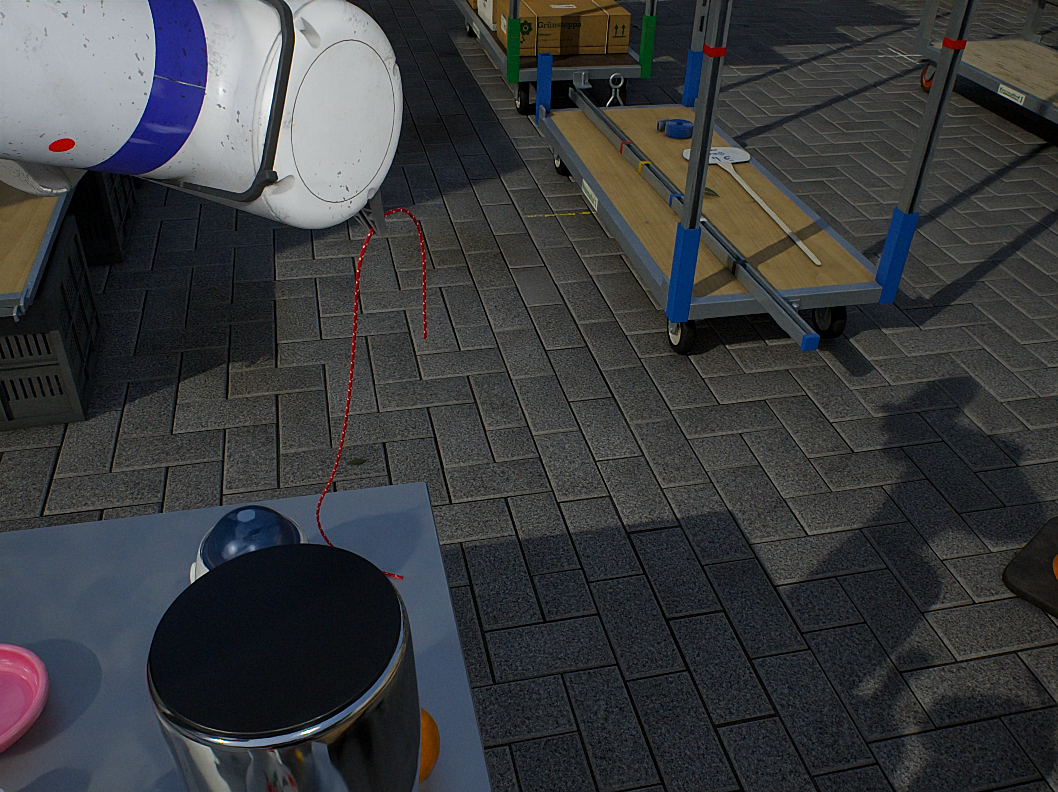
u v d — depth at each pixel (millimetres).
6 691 847
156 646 535
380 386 2181
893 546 1802
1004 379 2296
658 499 1893
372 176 444
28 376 1952
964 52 3988
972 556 1790
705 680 1535
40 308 1870
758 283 2200
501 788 1362
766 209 2560
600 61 3693
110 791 781
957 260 2825
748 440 2062
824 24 5144
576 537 1795
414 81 4068
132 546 1012
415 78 4104
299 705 501
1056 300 2636
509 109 3810
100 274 2572
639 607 1655
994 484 1965
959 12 1885
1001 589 1720
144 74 347
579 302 2534
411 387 2182
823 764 1412
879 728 1467
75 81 325
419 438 2035
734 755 1423
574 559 1745
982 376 2304
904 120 3868
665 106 3267
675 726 1459
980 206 3164
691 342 2272
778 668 1555
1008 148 3640
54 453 1945
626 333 2415
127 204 2788
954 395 2230
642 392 2197
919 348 2400
